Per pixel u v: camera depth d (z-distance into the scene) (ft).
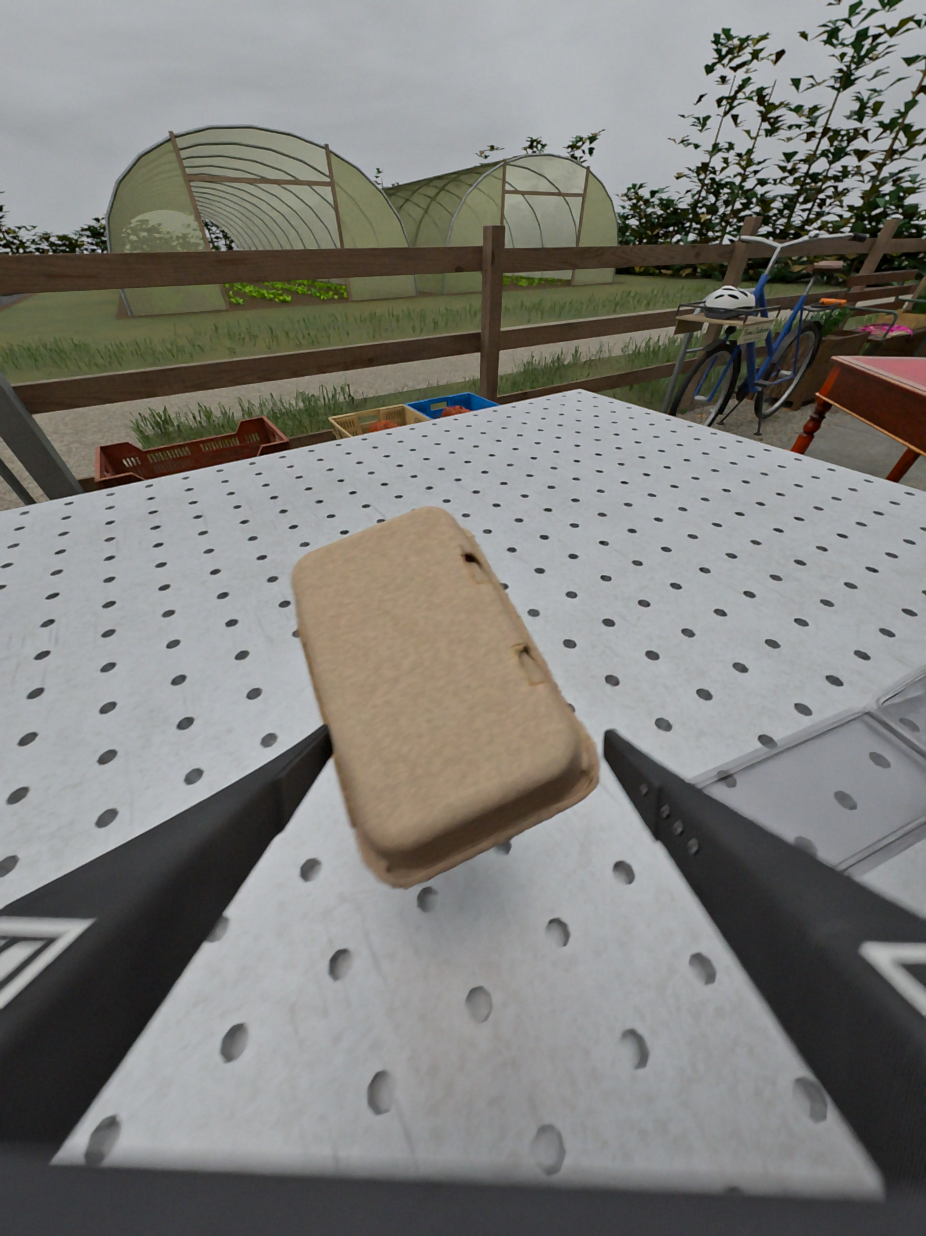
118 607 1.324
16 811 0.844
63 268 4.357
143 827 0.818
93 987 0.182
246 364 5.672
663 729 1.012
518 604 1.310
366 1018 0.612
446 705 0.445
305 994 0.632
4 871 0.784
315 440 6.749
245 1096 0.557
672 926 0.689
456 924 0.695
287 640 1.203
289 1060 0.581
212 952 0.671
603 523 1.681
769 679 1.074
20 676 1.113
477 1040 0.593
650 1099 0.550
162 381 5.313
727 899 0.257
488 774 0.410
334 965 0.687
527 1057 0.580
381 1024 0.607
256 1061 0.581
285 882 0.744
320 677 0.481
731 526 1.652
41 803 0.856
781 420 10.540
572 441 2.380
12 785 0.886
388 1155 0.519
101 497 1.916
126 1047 0.200
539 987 0.635
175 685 1.112
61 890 0.214
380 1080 0.592
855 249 11.300
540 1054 0.582
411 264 6.004
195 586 1.401
